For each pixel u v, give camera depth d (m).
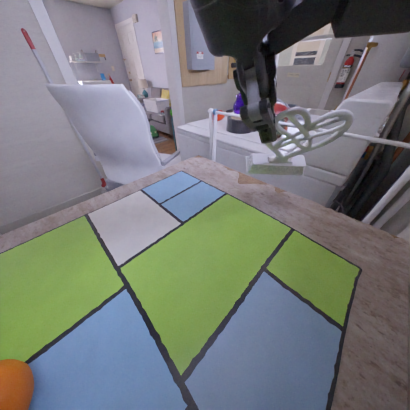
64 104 0.744
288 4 0.110
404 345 0.173
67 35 3.842
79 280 0.231
